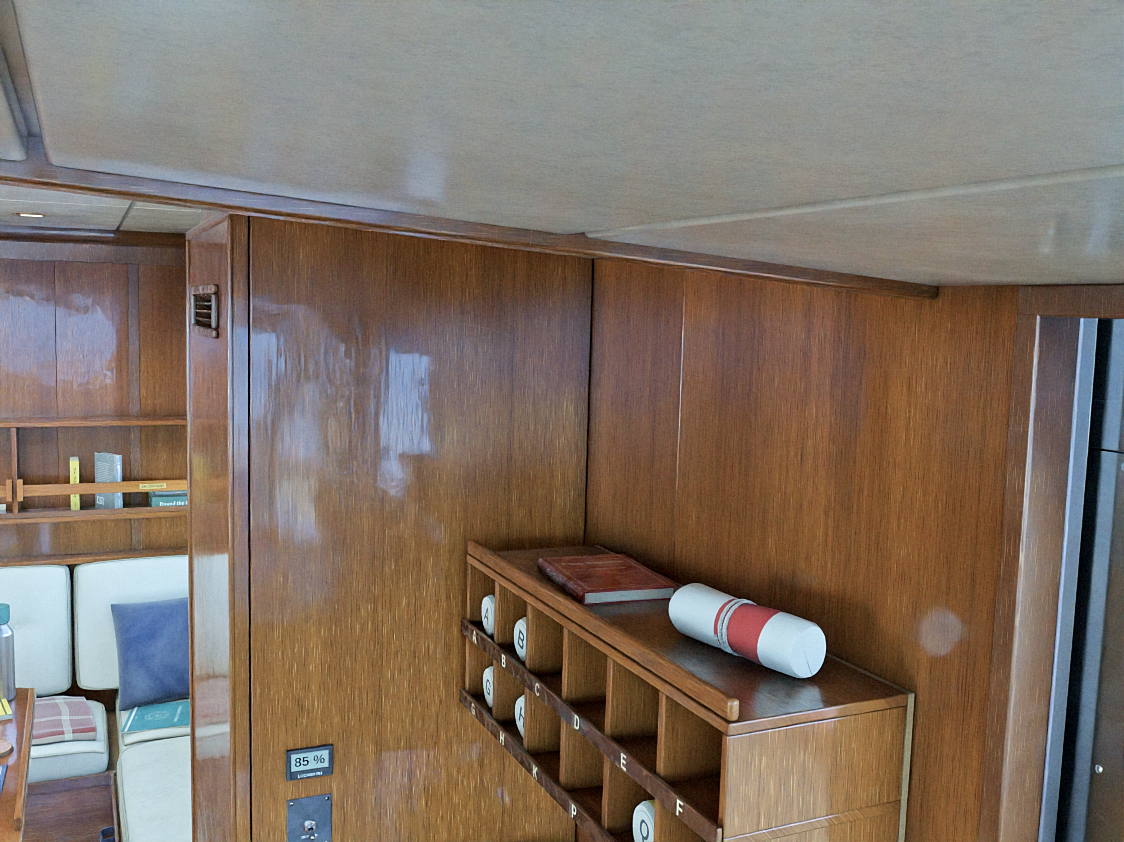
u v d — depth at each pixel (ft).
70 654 11.809
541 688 3.919
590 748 3.856
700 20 0.801
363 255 4.541
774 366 3.724
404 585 4.773
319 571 4.603
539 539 5.032
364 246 4.539
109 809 10.666
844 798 3.033
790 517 3.654
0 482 11.703
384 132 1.382
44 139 1.721
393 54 0.981
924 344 3.061
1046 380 2.709
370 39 0.936
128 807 9.361
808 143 1.213
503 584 4.316
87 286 11.871
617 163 1.461
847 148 1.221
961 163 1.245
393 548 4.733
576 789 3.849
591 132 1.263
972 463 2.903
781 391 3.690
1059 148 1.117
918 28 0.772
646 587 4.022
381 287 4.588
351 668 4.708
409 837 4.910
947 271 2.536
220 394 4.740
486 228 2.419
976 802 2.905
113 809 9.804
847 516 3.382
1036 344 2.687
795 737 2.933
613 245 2.559
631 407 4.690
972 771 2.917
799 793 2.960
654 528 4.521
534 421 4.958
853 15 0.757
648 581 4.113
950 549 2.982
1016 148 1.137
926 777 3.078
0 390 11.609
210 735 5.393
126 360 12.123
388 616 4.756
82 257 11.804
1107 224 1.595
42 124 1.569
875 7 0.736
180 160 1.806
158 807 9.245
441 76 1.051
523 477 4.964
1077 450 2.785
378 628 4.742
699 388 4.176
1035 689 2.813
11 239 11.486
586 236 2.526
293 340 4.454
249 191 2.175
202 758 5.793
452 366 4.761
